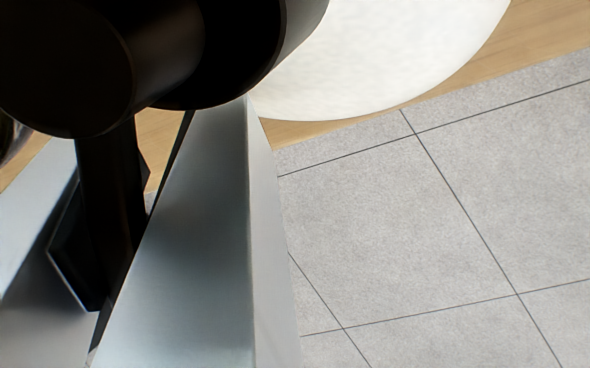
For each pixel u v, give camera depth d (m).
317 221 1.612
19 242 0.109
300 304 1.728
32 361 0.102
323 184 1.566
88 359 2.091
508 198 1.435
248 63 0.111
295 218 1.628
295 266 1.685
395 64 0.135
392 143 1.471
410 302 1.619
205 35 0.101
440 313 1.605
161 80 0.096
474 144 1.412
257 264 0.097
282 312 0.103
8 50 0.094
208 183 0.111
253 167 0.115
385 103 0.144
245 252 0.096
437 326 1.622
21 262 0.105
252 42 0.109
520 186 1.416
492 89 1.354
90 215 0.109
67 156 0.126
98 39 0.090
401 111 1.435
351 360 1.749
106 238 0.110
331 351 1.758
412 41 0.131
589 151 1.339
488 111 1.374
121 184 0.106
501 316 1.555
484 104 1.371
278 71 0.134
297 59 0.131
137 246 0.111
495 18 0.132
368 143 1.489
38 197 0.118
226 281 0.093
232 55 0.111
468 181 1.449
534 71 1.312
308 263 1.669
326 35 0.127
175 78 0.100
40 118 0.098
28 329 0.103
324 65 0.133
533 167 1.390
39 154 0.129
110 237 0.110
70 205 0.118
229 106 0.128
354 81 0.138
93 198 0.108
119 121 0.095
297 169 1.573
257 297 0.091
